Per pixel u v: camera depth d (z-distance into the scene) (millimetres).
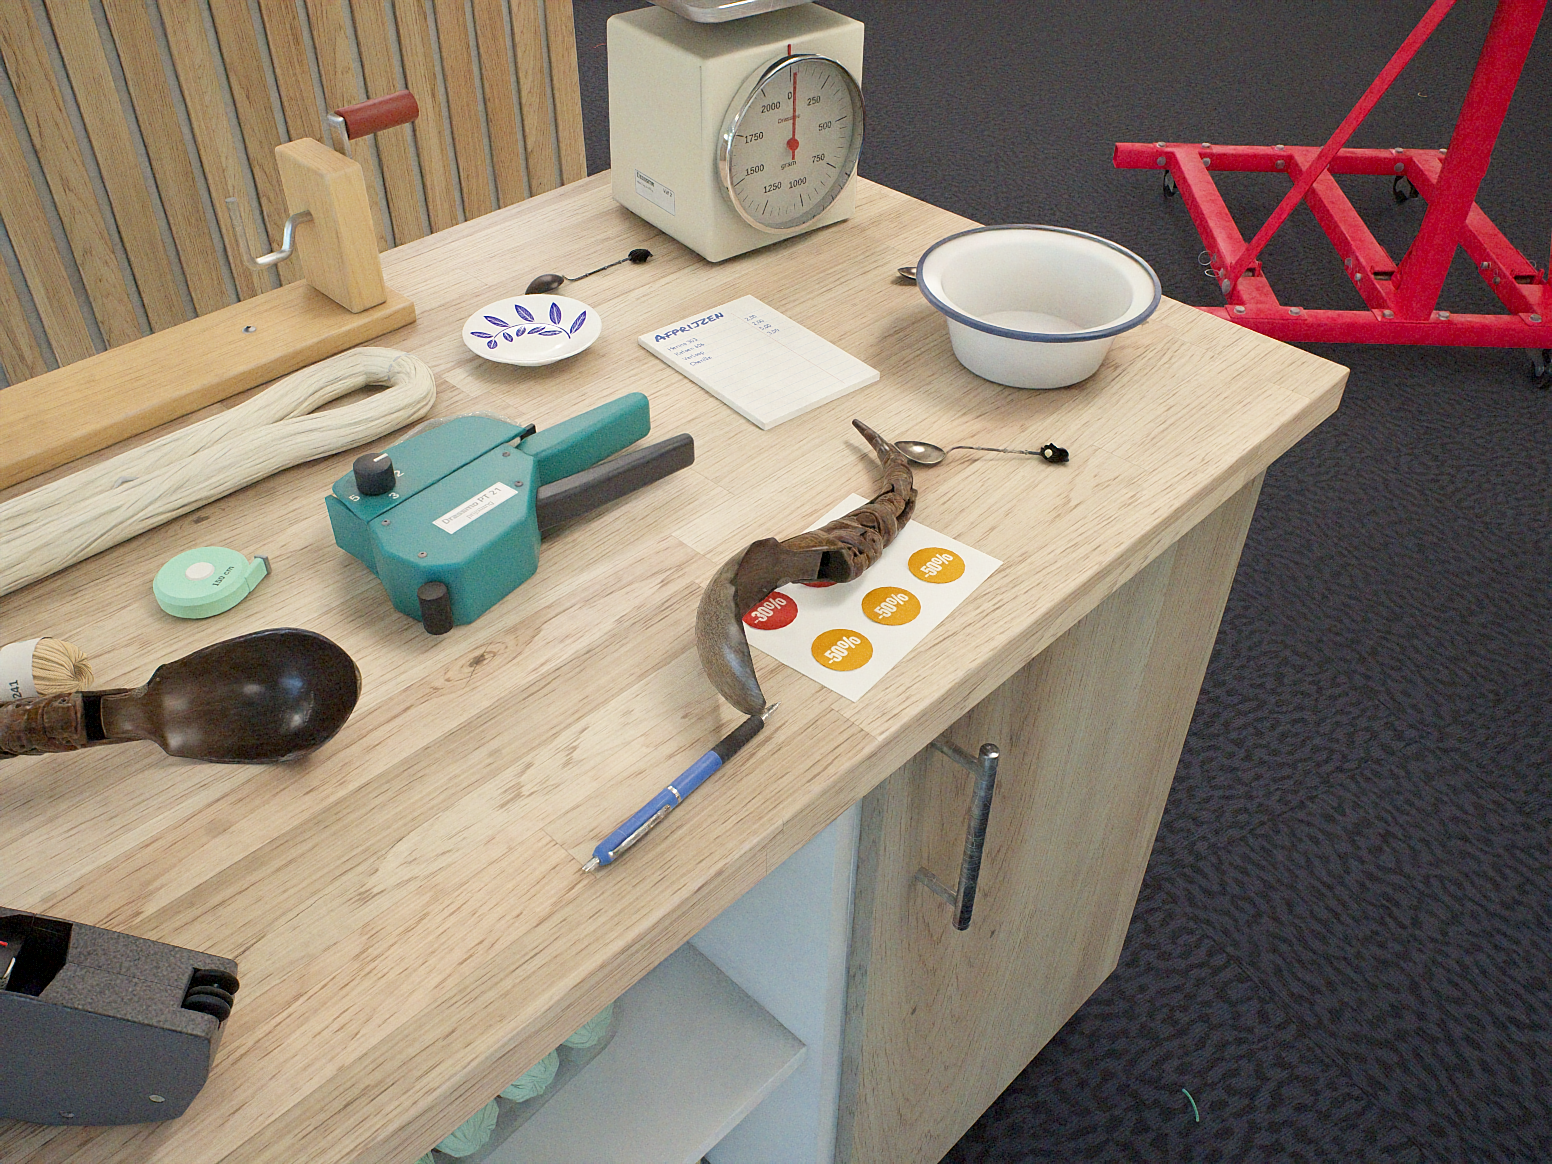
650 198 1096
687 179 1040
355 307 967
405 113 950
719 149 1004
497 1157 916
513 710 690
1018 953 1149
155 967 486
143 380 899
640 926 589
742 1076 964
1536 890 1651
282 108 2084
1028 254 994
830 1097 1028
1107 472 858
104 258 1982
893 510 779
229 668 672
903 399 923
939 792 846
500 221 1134
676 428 893
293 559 783
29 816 633
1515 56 2174
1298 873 1668
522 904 597
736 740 663
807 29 1018
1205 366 961
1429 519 2235
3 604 750
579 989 572
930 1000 1031
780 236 1095
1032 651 768
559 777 655
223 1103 524
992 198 3201
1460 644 1997
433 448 795
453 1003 558
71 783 649
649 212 1107
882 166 3341
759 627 739
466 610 732
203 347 934
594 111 3607
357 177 919
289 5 2007
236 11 1955
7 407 872
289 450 838
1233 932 1600
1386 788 1777
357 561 782
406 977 568
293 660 671
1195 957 1573
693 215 1054
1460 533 2206
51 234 1912
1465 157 2284
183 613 736
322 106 2132
